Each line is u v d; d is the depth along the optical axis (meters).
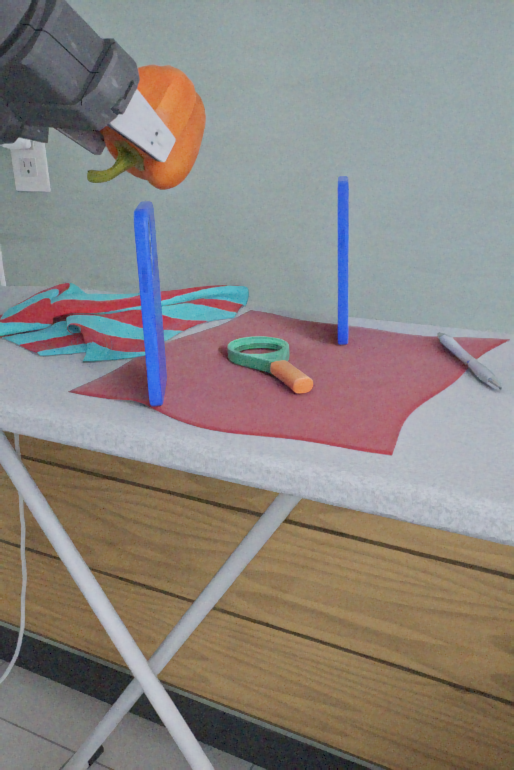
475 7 0.845
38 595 1.557
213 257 1.108
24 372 0.758
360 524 1.127
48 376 0.744
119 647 0.948
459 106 0.884
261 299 1.092
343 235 0.748
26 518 1.497
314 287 1.046
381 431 0.594
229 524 1.249
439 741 1.184
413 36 0.885
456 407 0.635
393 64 0.905
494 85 0.860
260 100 0.998
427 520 0.511
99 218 1.185
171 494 1.290
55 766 1.418
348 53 0.926
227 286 0.970
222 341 0.828
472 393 0.663
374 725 1.236
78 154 1.166
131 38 1.060
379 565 1.133
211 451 0.585
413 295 0.982
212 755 1.427
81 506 1.409
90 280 1.233
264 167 1.025
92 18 1.079
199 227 1.104
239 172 1.045
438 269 0.956
